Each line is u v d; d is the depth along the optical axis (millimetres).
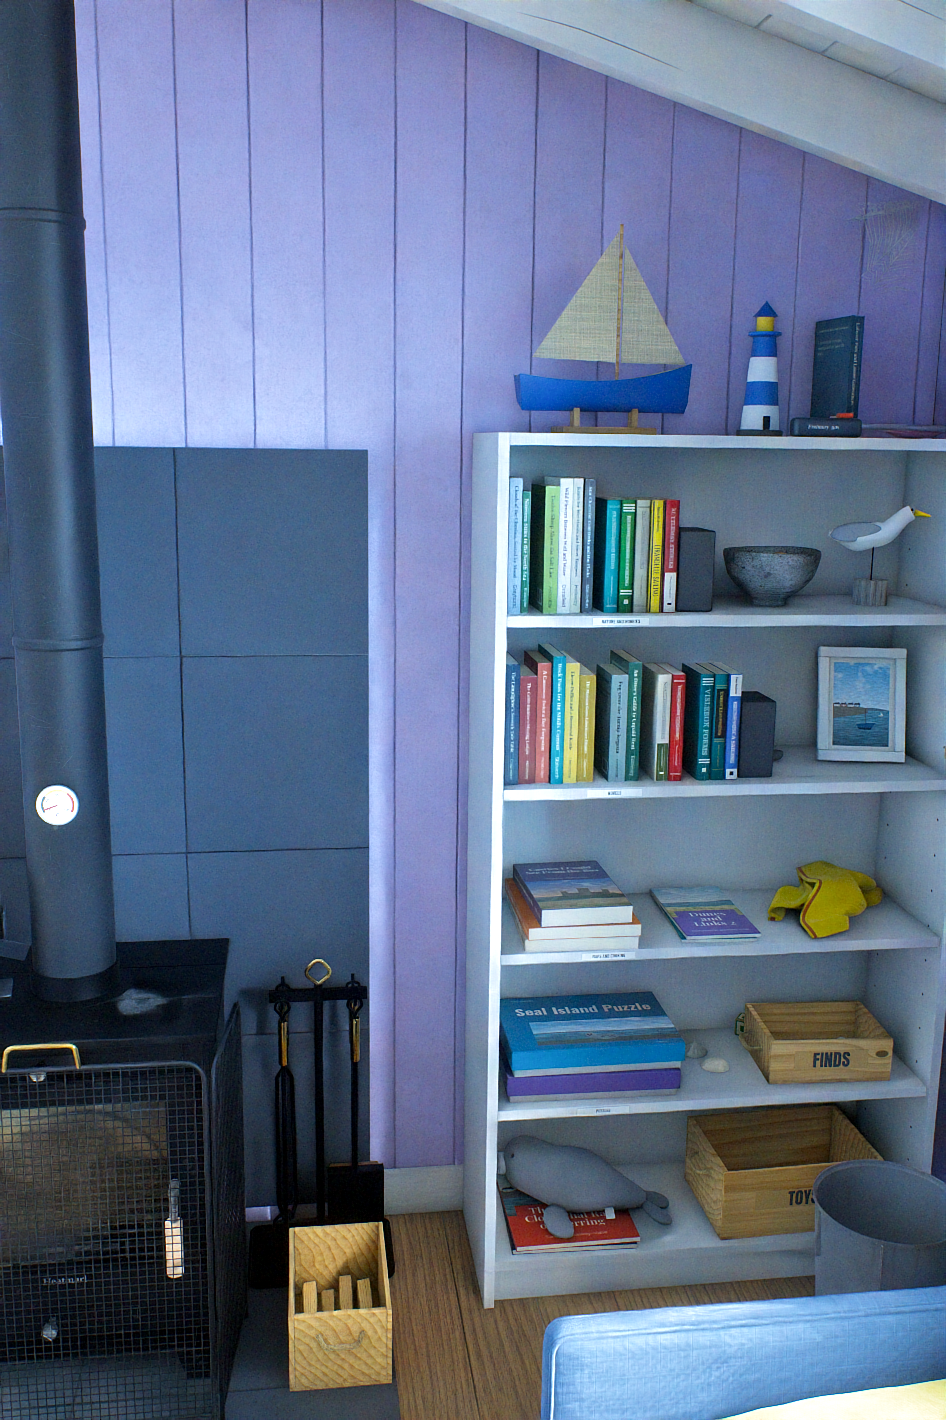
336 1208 2288
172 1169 1920
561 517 2006
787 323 2256
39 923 1980
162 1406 1979
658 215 2189
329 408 2178
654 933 2203
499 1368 2077
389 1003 2404
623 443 1958
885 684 2263
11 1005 1982
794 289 2246
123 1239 1850
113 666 2182
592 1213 2318
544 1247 2228
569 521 2008
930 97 1920
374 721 2295
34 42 1730
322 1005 2250
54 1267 1844
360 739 2266
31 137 1751
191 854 2264
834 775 2167
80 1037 1880
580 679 2065
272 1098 2376
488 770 2077
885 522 2171
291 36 2058
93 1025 1919
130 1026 1917
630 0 1837
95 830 1970
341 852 2301
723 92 1879
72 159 1794
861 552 2329
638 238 2192
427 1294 2256
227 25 2041
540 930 2109
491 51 2103
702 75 1871
